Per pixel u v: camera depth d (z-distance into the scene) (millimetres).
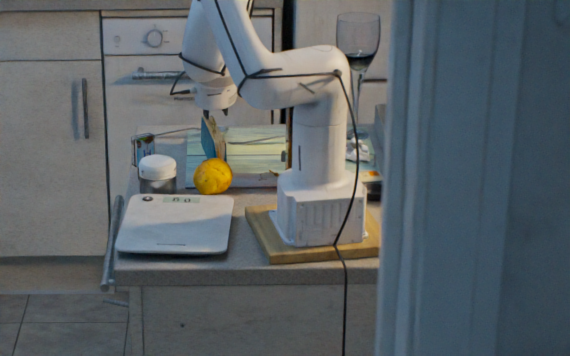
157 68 3572
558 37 943
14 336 3706
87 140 3673
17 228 3785
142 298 2019
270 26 3517
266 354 2056
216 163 2217
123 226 2084
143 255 2028
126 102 3613
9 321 3787
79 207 3756
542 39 943
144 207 2151
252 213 2125
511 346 1046
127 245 2019
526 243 1009
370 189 2235
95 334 3709
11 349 3638
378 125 2459
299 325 2034
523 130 972
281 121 4255
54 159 3697
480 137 962
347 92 1973
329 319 2029
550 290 1025
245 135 2495
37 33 3549
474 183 977
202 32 2126
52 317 3806
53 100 3626
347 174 2067
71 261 3898
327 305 2019
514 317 1035
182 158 2401
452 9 923
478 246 994
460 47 934
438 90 948
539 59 950
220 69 2178
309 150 1991
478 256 998
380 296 1106
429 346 1033
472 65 940
